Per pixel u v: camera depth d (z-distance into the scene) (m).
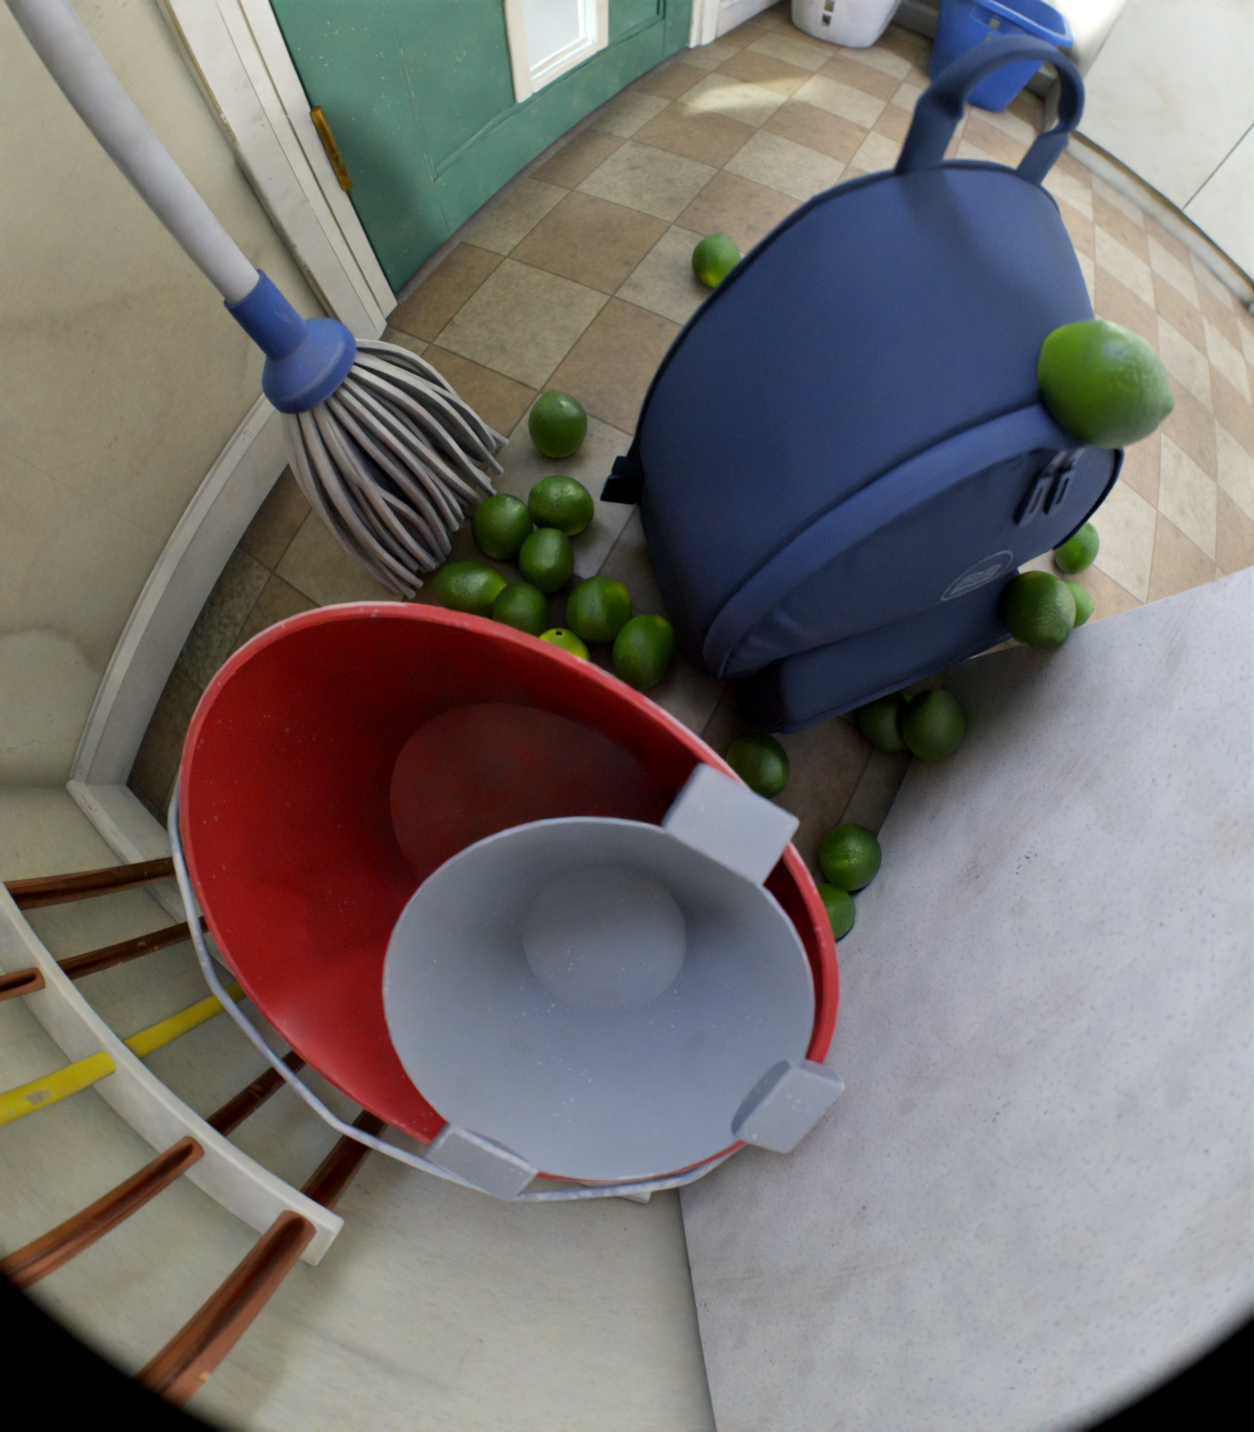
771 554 0.264
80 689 0.377
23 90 0.094
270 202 0.352
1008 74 0.702
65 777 0.371
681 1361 0.129
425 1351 0.091
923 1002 0.284
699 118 0.728
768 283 0.223
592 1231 0.261
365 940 0.328
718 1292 0.191
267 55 0.253
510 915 0.305
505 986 0.286
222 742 0.263
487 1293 0.161
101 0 0.096
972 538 0.263
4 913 0.157
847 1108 0.269
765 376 0.236
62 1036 0.142
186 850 0.227
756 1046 0.230
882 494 0.227
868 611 0.298
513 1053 0.250
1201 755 0.184
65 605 0.336
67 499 0.307
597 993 0.312
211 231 0.203
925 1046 0.253
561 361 0.595
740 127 0.726
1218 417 0.654
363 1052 0.235
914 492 0.222
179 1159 0.120
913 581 0.280
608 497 0.478
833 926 0.411
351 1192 0.203
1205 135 0.520
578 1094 0.238
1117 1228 0.063
